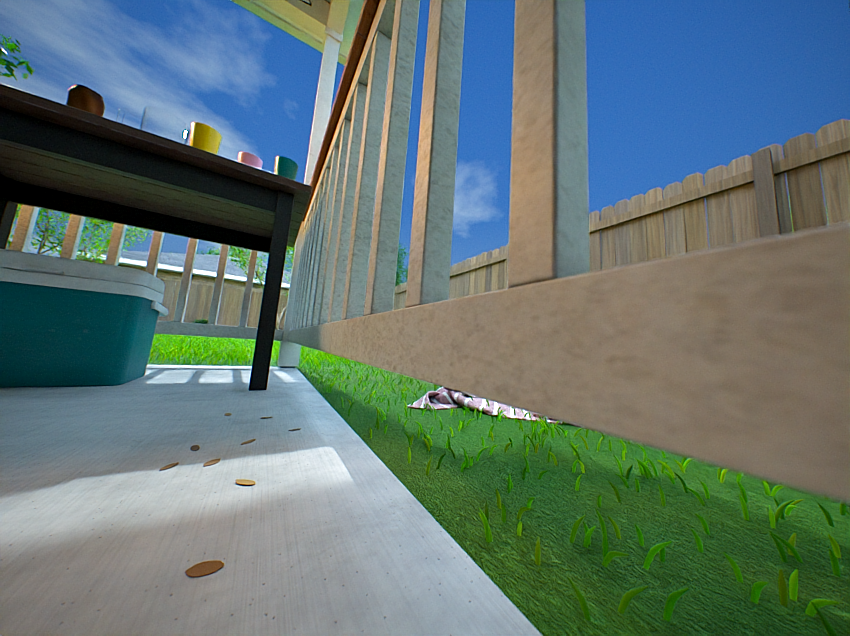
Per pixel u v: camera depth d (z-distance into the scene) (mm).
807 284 65
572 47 154
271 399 761
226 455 396
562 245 133
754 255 73
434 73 276
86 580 187
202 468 353
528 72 160
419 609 184
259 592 188
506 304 148
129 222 1155
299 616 174
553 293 124
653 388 88
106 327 790
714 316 78
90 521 243
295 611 177
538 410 123
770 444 66
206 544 227
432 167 260
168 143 766
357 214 493
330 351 520
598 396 102
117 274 809
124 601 174
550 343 122
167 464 357
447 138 273
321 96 1752
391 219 380
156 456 377
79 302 763
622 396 95
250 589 190
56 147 693
